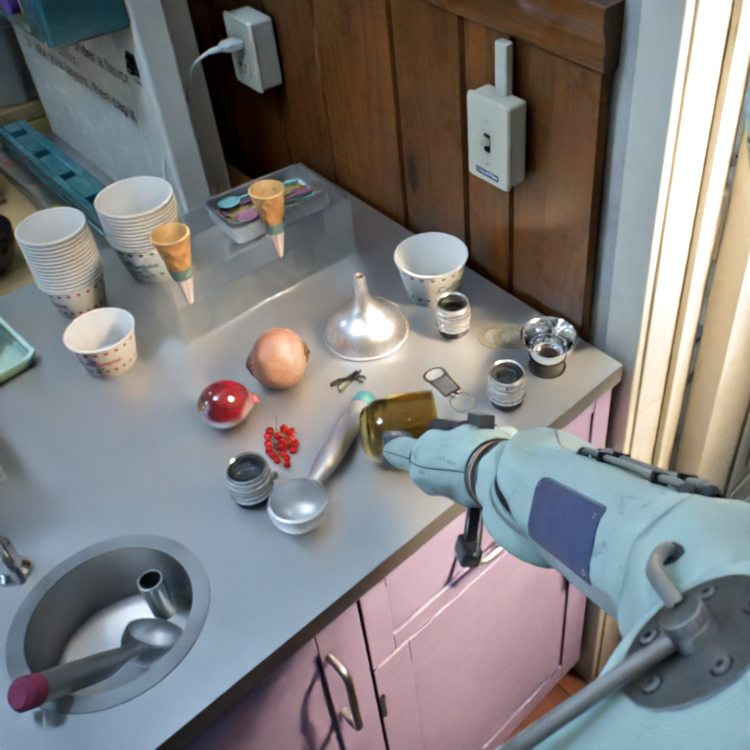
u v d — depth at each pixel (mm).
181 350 1135
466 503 724
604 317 1159
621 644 299
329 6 1231
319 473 942
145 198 1242
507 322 1187
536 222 1129
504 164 1049
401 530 926
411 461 743
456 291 1210
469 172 1184
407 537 919
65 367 1108
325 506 904
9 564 780
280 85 1441
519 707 1520
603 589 414
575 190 1046
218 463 992
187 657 814
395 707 1115
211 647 822
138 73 1274
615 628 1629
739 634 258
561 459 561
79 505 945
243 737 881
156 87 1280
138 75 1275
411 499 957
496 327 1177
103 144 1554
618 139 988
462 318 1138
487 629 1241
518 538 592
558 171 1051
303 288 1237
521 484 575
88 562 893
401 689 1103
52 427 1030
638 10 884
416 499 957
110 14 1183
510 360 1060
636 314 1082
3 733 759
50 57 1535
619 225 1028
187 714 774
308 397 1074
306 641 856
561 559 476
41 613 859
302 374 1066
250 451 1006
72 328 1091
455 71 1101
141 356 1125
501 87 1021
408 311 1202
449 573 1064
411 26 1121
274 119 1517
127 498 953
